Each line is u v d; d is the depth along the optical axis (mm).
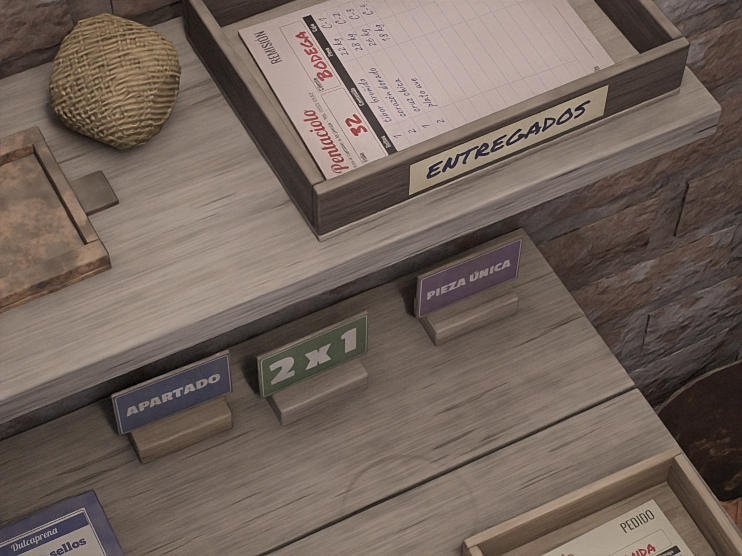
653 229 1449
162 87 896
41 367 837
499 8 976
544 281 1297
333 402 1226
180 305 860
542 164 919
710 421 1716
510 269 1259
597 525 1169
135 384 1253
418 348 1259
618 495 1169
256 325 1265
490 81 942
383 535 1167
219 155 919
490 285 1263
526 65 950
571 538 1162
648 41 946
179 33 973
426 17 971
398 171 872
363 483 1191
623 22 963
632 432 1219
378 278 1296
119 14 963
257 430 1216
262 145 911
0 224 884
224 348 1267
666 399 1724
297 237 887
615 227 1408
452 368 1249
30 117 934
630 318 1553
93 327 852
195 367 1166
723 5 1248
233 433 1214
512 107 889
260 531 1168
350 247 884
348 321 1188
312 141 914
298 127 920
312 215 877
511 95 936
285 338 1263
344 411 1226
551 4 978
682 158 1377
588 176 931
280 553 1158
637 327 1573
